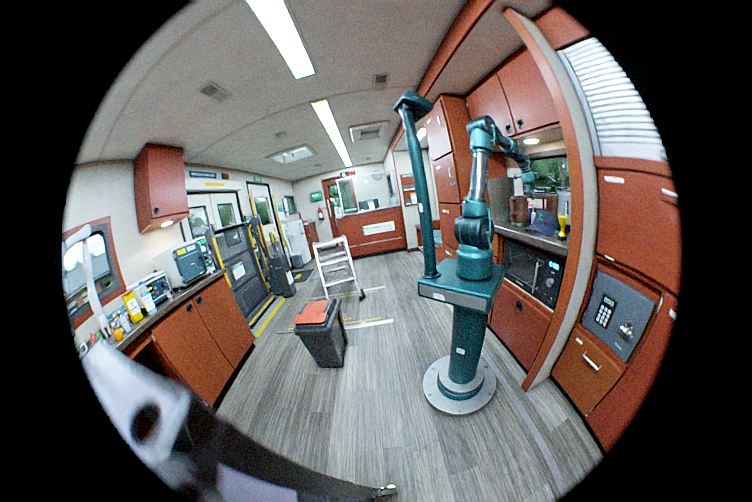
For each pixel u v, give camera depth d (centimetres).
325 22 40.2
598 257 38.0
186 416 5.1
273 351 148.8
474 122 56.4
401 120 200.3
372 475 45.5
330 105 137.9
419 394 92.5
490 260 61.3
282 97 102.6
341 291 256.6
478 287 59.5
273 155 226.5
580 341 43.6
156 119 41.3
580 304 48.0
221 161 173.0
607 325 29.6
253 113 108.6
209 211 173.9
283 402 94.0
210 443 5.3
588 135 26.9
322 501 23.6
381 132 231.1
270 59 56.7
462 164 130.9
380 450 60.2
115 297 38.1
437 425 68.8
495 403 68.8
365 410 87.6
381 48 68.8
